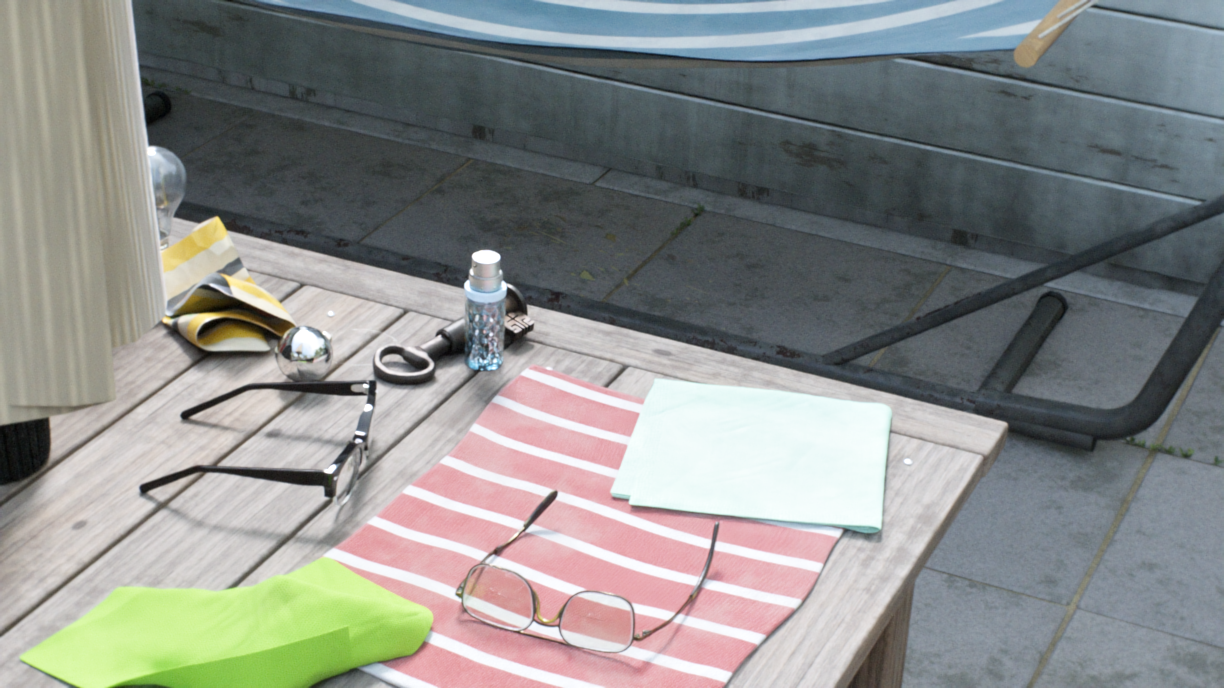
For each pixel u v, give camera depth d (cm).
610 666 151.0
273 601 148.0
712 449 175.8
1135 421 321.7
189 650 148.0
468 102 420.0
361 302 196.6
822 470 173.7
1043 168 379.6
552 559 162.1
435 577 159.3
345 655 147.0
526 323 190.7
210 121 426.2
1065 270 318.2
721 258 383.5
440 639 152.8
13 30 103.8
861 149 390.9
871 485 171.1
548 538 164.5
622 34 338.4
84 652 150.0
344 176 406.7
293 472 164.0
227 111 430.9
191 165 408.0
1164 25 360.7
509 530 165.2
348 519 165.9
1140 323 368.9
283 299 197.2
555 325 194.4
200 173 405.0
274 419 179.4
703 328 347.9
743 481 171.8
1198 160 367.1
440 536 164.0
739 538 165.5
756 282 375.9
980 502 317.7
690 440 176.9
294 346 180.9
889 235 394.5
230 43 436.9
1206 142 365.4
